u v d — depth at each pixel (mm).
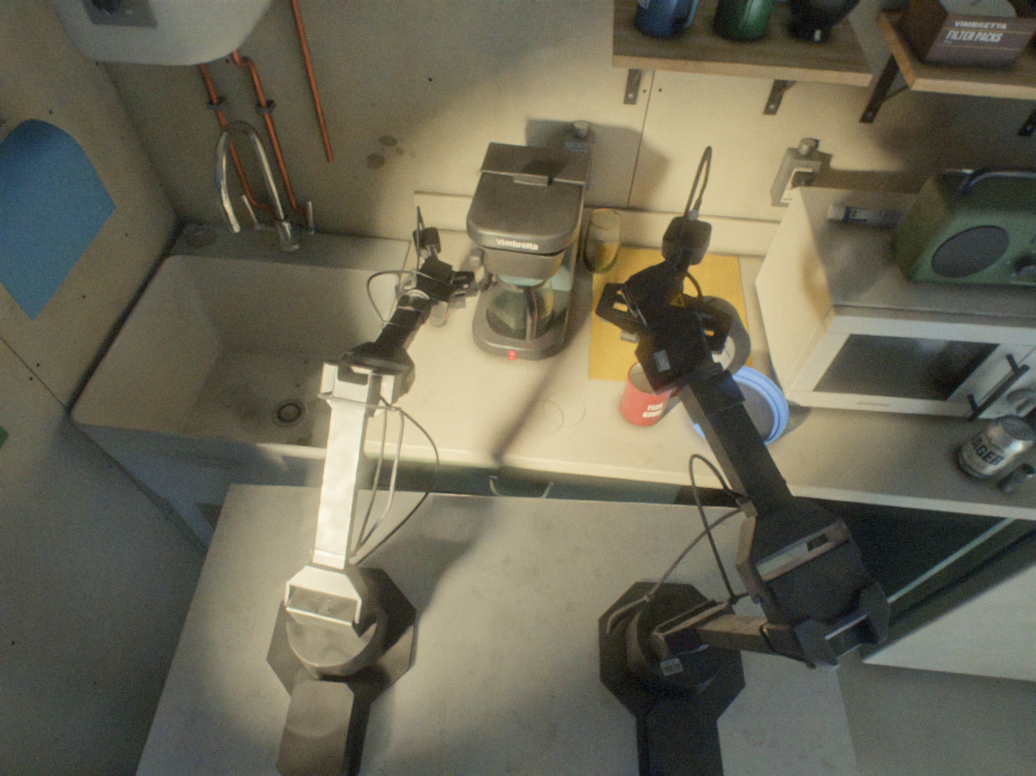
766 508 568
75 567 1329
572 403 1207
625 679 907
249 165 1424
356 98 1268
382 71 1217
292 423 1603
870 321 1002
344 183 1436
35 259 970
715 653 858
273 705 890
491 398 1212
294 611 829
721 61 923
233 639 942
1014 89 902
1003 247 955
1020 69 925
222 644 937
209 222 1573
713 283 1392
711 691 898
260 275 1527
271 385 1672
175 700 892
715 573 1008
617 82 1184
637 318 742
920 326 1002
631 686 902
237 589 985
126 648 1530
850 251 1083
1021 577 1233
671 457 1141
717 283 1392
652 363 608
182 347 1580
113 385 1348
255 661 924
